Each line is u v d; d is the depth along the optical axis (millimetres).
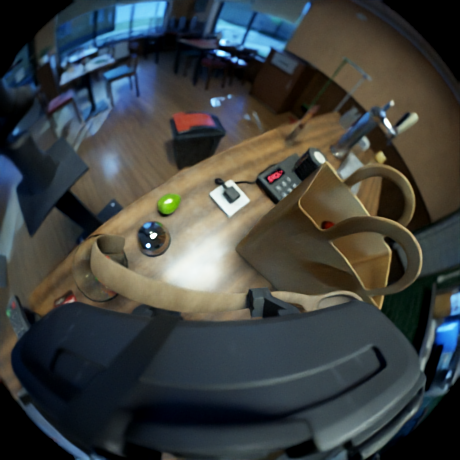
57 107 880
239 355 54
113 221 366
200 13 1614
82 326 53
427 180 1207
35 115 1114
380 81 1008
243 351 56
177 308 93
